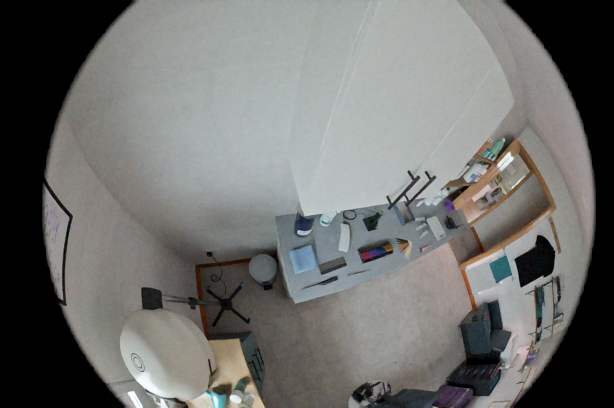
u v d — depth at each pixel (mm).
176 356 228
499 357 672
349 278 908
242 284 1444
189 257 1193
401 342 1450
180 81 258
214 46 226
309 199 433
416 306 1738
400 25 113
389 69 179
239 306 1374
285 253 906
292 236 970
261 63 318
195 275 1320
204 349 354
